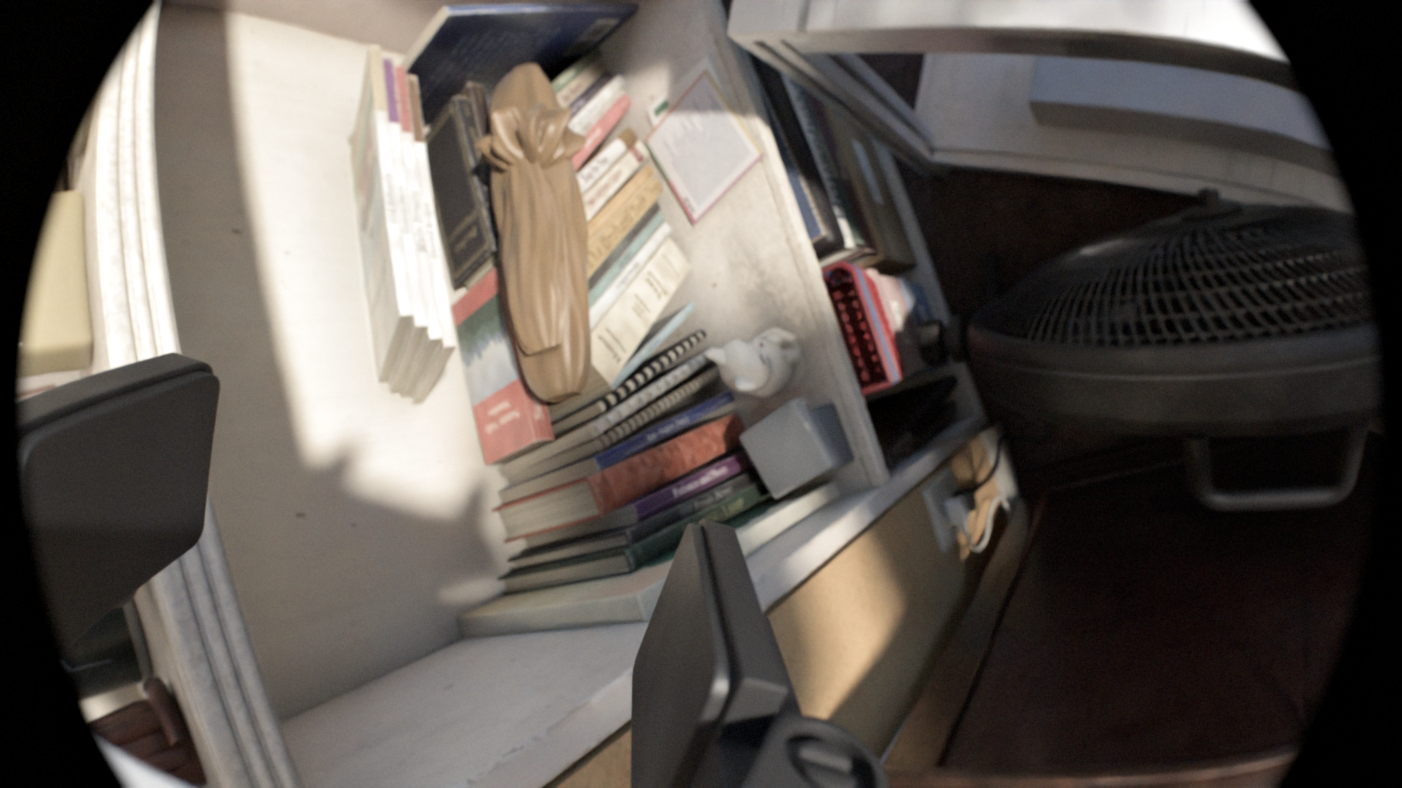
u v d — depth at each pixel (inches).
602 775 8.99
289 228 17.12
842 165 30.53
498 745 8.35
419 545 17.75
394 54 21.86
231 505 14.09
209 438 3.27
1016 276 34.87
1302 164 21.36
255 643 13.62
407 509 17.78
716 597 2.91
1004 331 20.97
